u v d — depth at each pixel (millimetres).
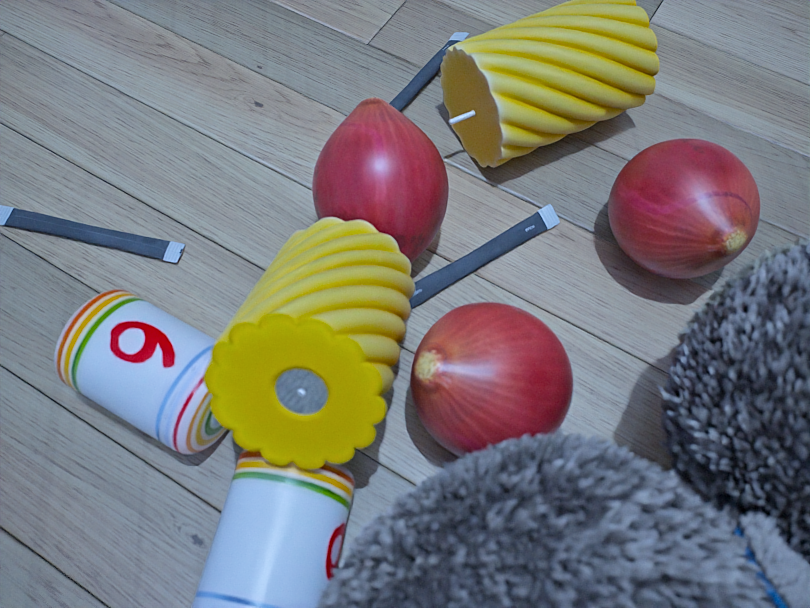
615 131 446
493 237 410
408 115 452
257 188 426
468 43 388
